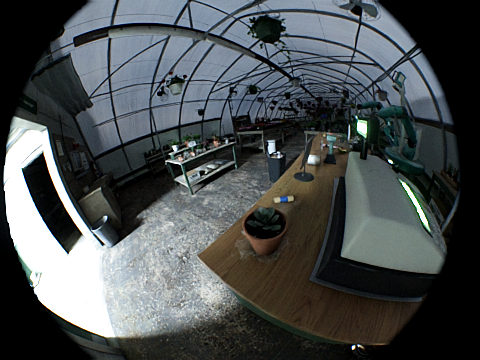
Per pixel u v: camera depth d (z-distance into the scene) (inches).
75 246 41.41
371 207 4.16
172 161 96.21
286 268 9.52
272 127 166.98
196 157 93.40
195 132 220.76
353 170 8.91
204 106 194.11
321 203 16.18
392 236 2.64
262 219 11.08
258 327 19.31
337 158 29.55
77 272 23.22
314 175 23.86
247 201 78.75
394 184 4.49
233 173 122.12
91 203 48.73
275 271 9.55
